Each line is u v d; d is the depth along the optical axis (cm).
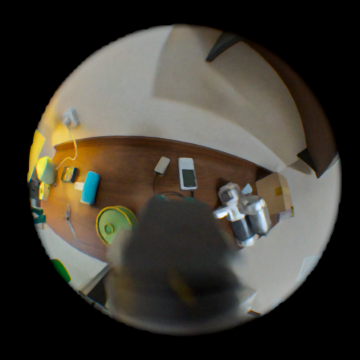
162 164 30.1
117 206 21.2
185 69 10.0
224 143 34.7
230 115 22.1
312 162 16.1
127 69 6.8
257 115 19.2
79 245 10.9
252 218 20.9
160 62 7.5
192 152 38.5
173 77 12.0
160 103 19.0
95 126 19.2
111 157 27.7
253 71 5.9
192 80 13.0
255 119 21.0
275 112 14.8
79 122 13.4
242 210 24.1
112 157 27.8
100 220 14.4
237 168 45.8
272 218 43.0
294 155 32.0
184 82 13.5
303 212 25.7
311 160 16.8
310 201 20.4
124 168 28.1
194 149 36.7
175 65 8.8
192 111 22.1
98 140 24.3
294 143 23.1
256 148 35.1
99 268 43.8
